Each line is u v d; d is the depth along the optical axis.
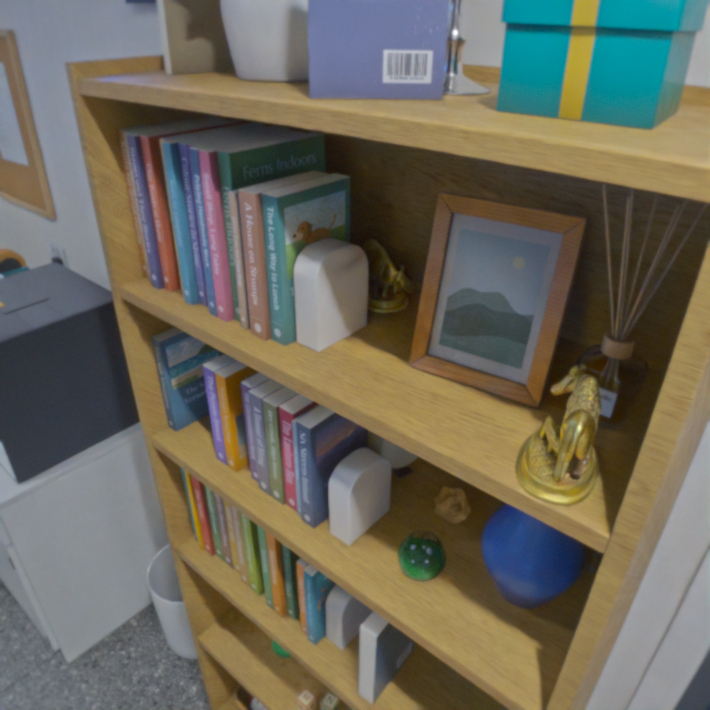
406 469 1.015
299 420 0.816
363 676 0.944
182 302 0.880
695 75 0.595
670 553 0.839
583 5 0.426
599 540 0.501
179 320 0.841
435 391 0.682
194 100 0.628
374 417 0.638
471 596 0.800
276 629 1.090
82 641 1.807
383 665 0.940
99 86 0.742
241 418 0.970
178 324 0.848
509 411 0.649
